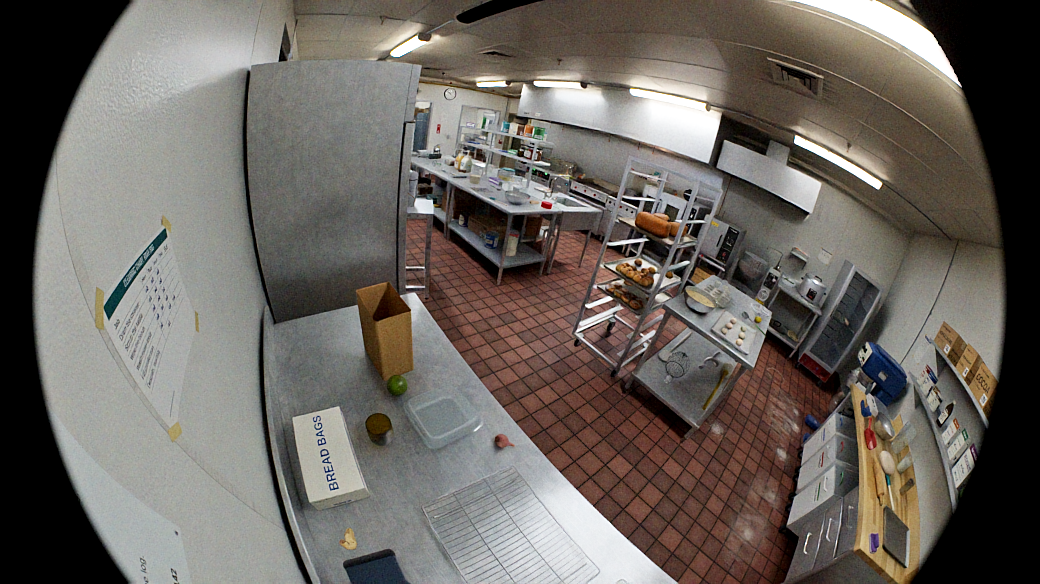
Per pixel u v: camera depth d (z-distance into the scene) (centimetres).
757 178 294.2
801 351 304.1
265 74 64.0
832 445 122.9
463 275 349.7
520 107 578.2
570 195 582.5
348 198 118.2
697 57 162.2
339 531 49.2
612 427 201.3
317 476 54.7
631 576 50.9
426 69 479.1
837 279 271.2
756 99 184.2
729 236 368.7
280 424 65.9
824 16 35.6
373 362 99.9
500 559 54.0
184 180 30.3
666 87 287.7
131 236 14.4
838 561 37.8
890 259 193.4
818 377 271.0
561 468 167.3
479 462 78.3
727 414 222.6
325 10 139.6
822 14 35.7
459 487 70.1
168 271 25.3
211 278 46.5
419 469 71.9
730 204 411.1
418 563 48.7
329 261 126.9
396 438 78.5
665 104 347.7
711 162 334.0
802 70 89.0
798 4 41.5
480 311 295.9
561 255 458.3
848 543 40.6
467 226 414.8
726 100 233.7
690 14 103.0
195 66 21.5
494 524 62.4
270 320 95.3
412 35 250.1
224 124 49.4
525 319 299.0
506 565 52.7
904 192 102.3
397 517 58.0
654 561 112.6
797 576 56.1
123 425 8.0
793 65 92.1
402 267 156.8
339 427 69.2
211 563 10.7
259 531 28.3
